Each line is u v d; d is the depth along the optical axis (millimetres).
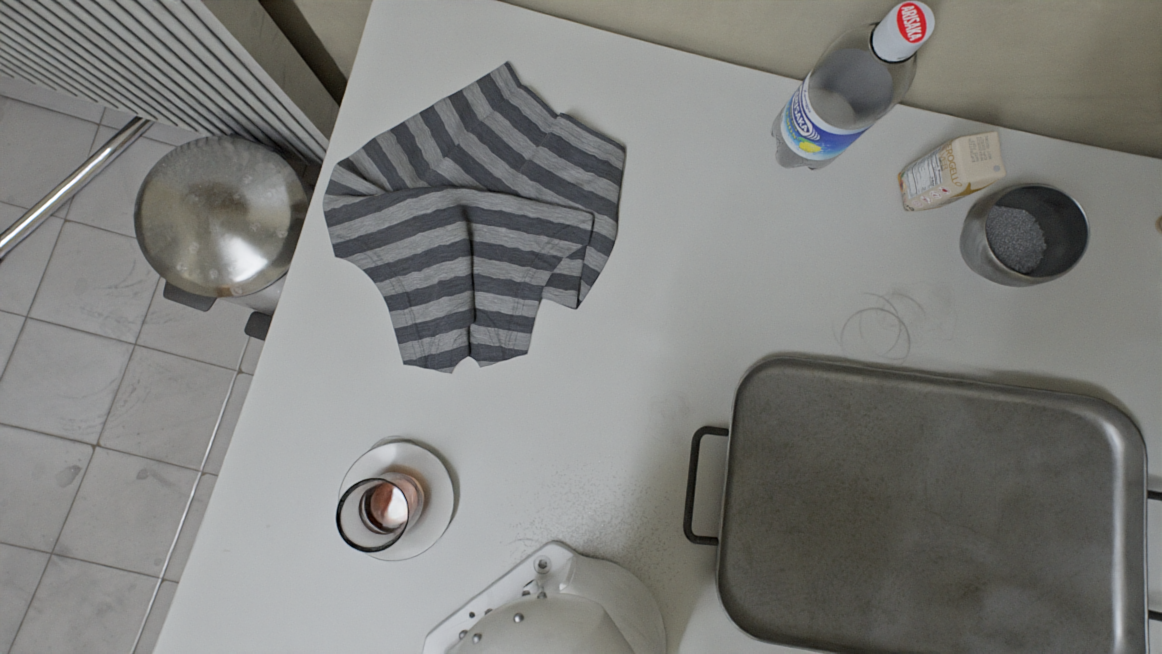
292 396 702
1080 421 699
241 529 688
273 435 698
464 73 739
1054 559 685
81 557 1404
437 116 729
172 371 1443
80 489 1418
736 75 740
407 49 742
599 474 695
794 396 701
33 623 1392
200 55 891
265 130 1143
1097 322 713
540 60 741
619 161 717
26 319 1453
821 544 685
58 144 1492
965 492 691
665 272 717
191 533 1408
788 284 716
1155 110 681
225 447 1426
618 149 718
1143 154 754
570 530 689
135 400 1436
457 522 689
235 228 1079
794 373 703
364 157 726
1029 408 700
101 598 1396
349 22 931
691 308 713
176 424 1431
